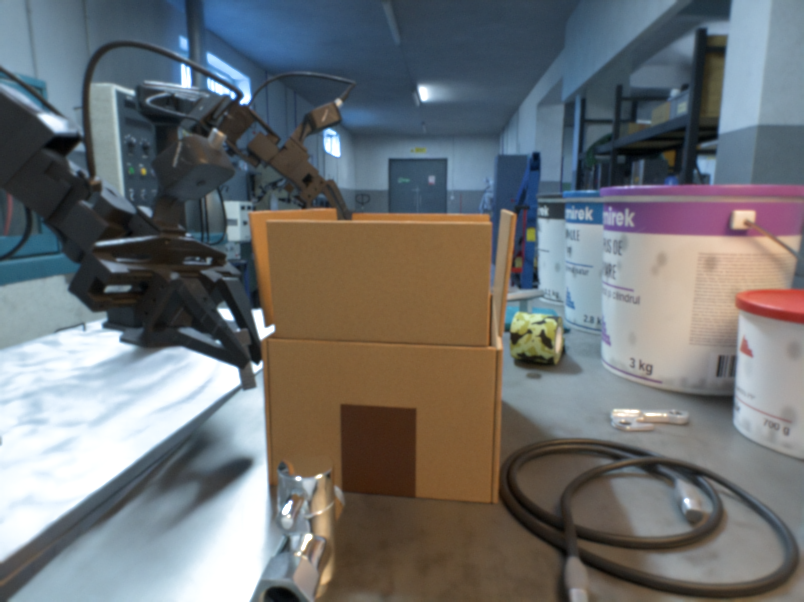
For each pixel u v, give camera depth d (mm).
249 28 5514
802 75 2242
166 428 604
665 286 520
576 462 388
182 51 5447
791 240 501
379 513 323
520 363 626
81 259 422
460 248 304
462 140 14189
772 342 398
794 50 2227
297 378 337
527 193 4108
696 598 255
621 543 291
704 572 273
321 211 467
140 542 294
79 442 568
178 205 439
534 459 392
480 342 317
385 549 290
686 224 499
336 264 317
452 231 302
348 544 294
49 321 1660
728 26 6168
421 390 327
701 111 2787
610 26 3823
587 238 751
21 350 915
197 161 397
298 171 682
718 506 321
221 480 360
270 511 324
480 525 311
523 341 611
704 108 2784
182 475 366
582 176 5165
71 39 3562
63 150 470
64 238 441
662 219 511
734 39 2475
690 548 292
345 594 256
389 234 307
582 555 279
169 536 300
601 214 728
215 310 401
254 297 5205
